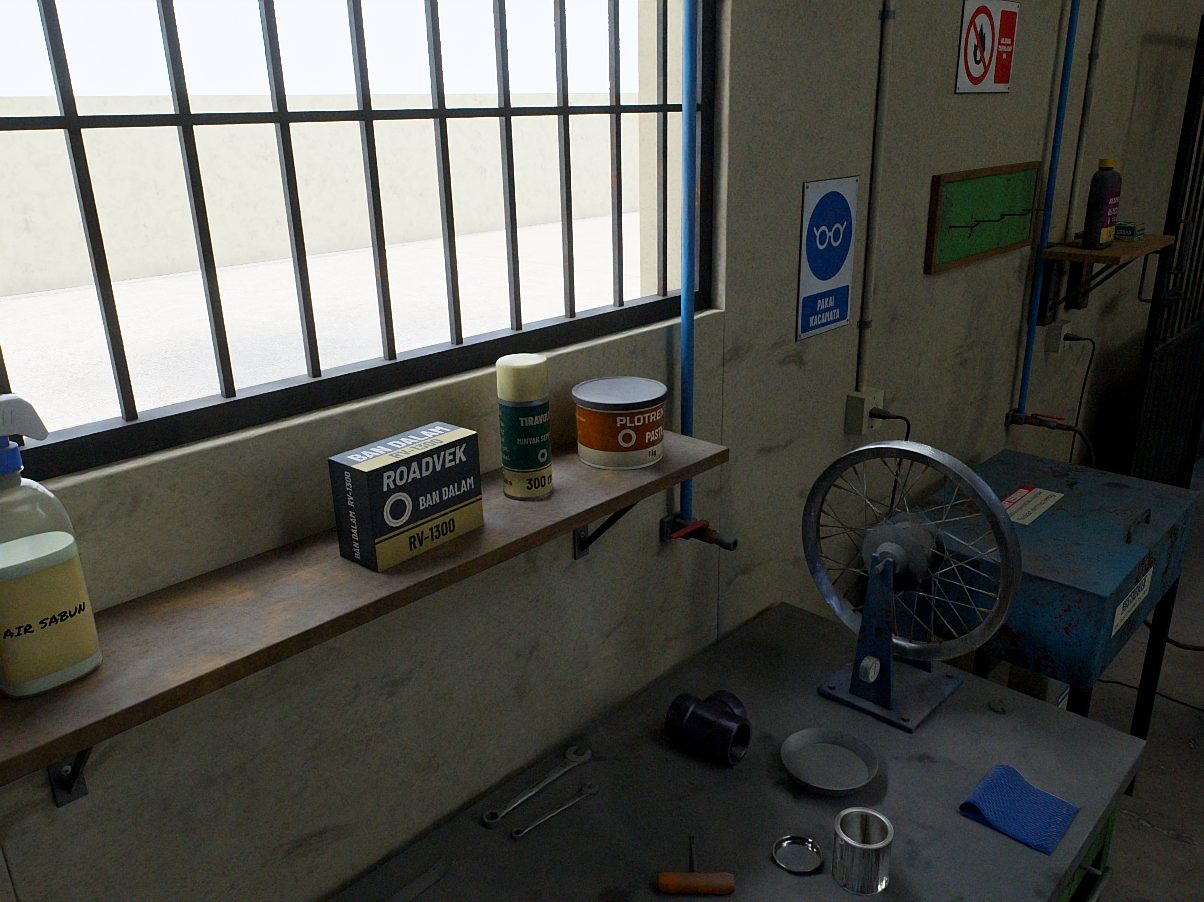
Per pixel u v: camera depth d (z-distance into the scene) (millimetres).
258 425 1085
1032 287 2691
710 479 1729
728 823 1375
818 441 1990
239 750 1130
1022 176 2430
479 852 1331
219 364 1057
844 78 1760
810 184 1747
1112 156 2953
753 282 1691
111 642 910
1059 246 2602
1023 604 1991
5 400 769
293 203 1075
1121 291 3338
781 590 2015
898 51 1880
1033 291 2646
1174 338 3321
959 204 2197
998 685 1684
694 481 1693
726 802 1416
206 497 1030
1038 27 2339
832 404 1999
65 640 828
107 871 1042
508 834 1363
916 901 1233
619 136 1429
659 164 1517
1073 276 2890
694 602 1780
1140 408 3197
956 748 1523
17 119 854
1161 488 2366
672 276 1708
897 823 1367
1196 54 2834
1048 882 1258
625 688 1678
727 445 1745
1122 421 3732
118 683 844
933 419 2397
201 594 998
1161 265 3043
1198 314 3566
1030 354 2698
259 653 892
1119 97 2881
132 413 996
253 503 1072
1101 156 2879
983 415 2640
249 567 1055
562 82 1324
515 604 1424
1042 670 2000
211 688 863
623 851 1327
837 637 1847
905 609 1704
